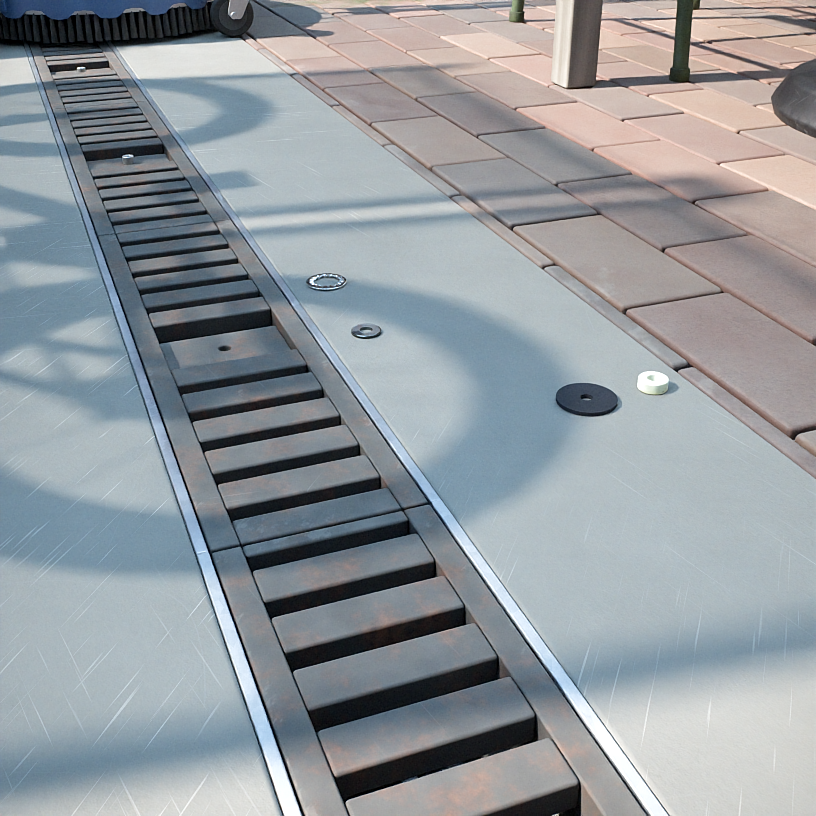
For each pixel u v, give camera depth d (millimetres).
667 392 692
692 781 414
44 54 1661
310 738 434
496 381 705
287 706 450
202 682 462
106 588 518
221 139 1228
